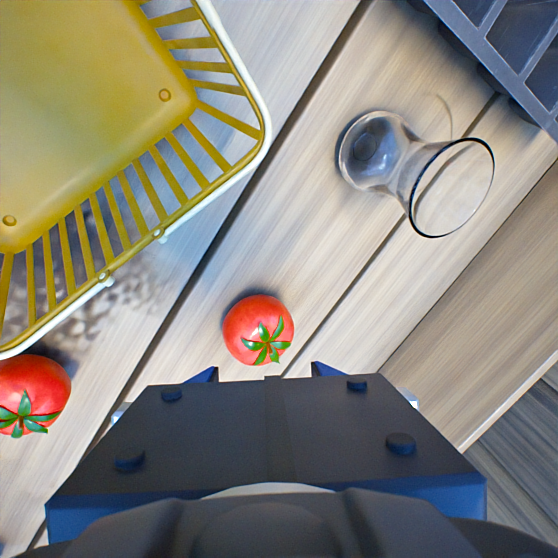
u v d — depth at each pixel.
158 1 0.190
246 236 0.285
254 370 0.370
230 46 0.138
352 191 0.300
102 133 0.208
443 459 0.071
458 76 0.281
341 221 0.312
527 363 0.342
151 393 0.115
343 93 0.254
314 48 0.231
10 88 0.182
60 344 0.273
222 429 0.089
